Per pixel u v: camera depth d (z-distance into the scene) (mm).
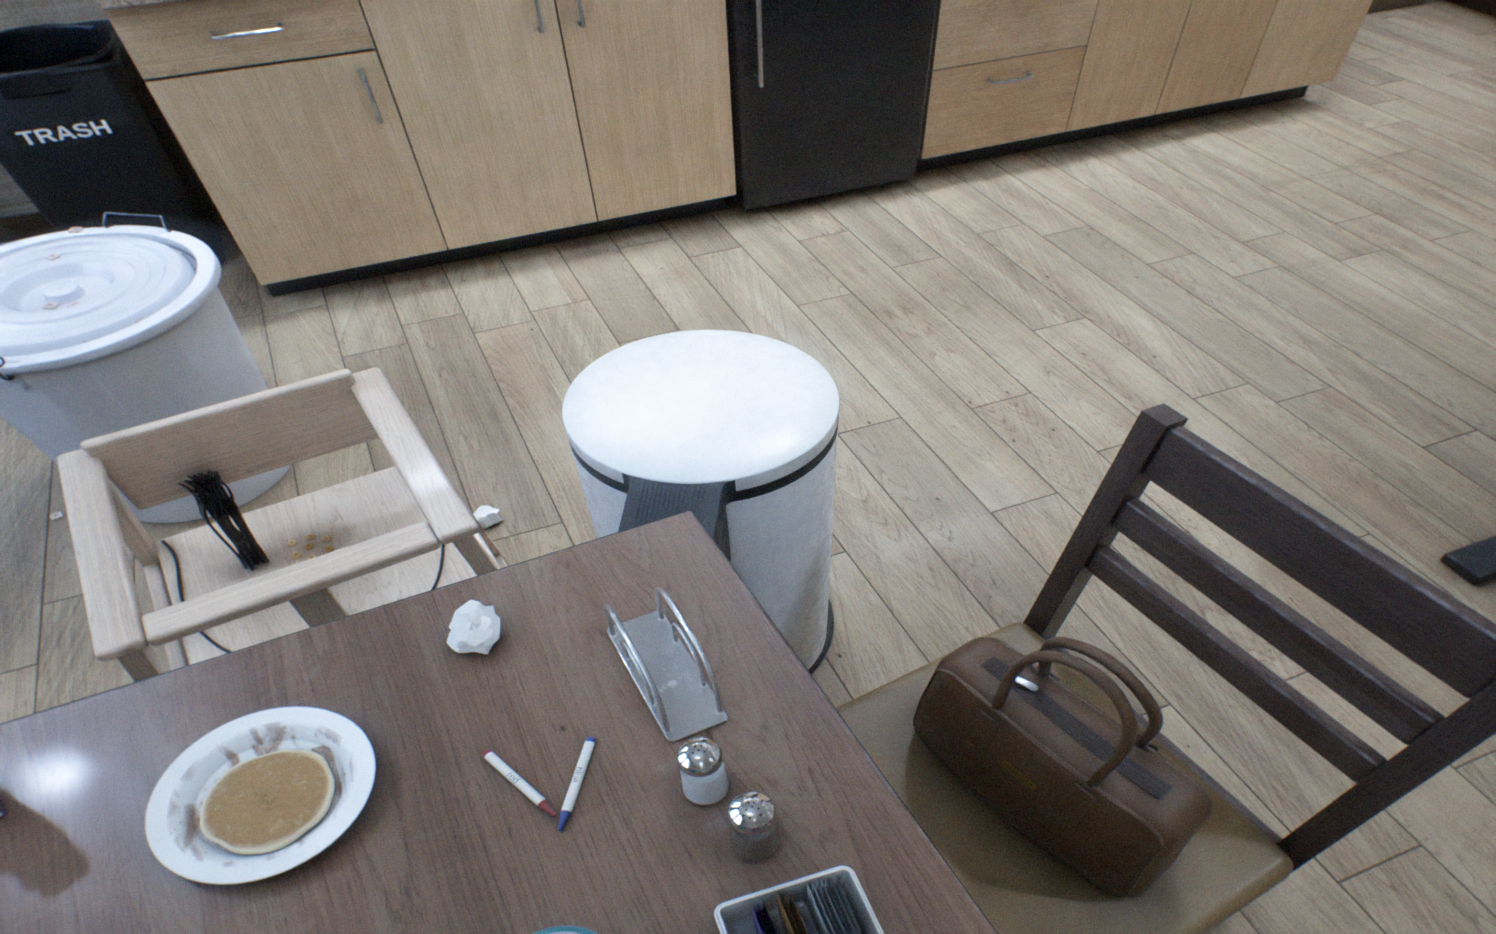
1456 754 845
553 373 2360
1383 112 3403
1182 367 2345
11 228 2806
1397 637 858
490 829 778
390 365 2392
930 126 2891
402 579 1277
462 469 2112
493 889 743
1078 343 2423
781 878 746
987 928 717
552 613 940
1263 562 1886
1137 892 962
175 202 2556
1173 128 3330
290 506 1379
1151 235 2806
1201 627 1048
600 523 1338
